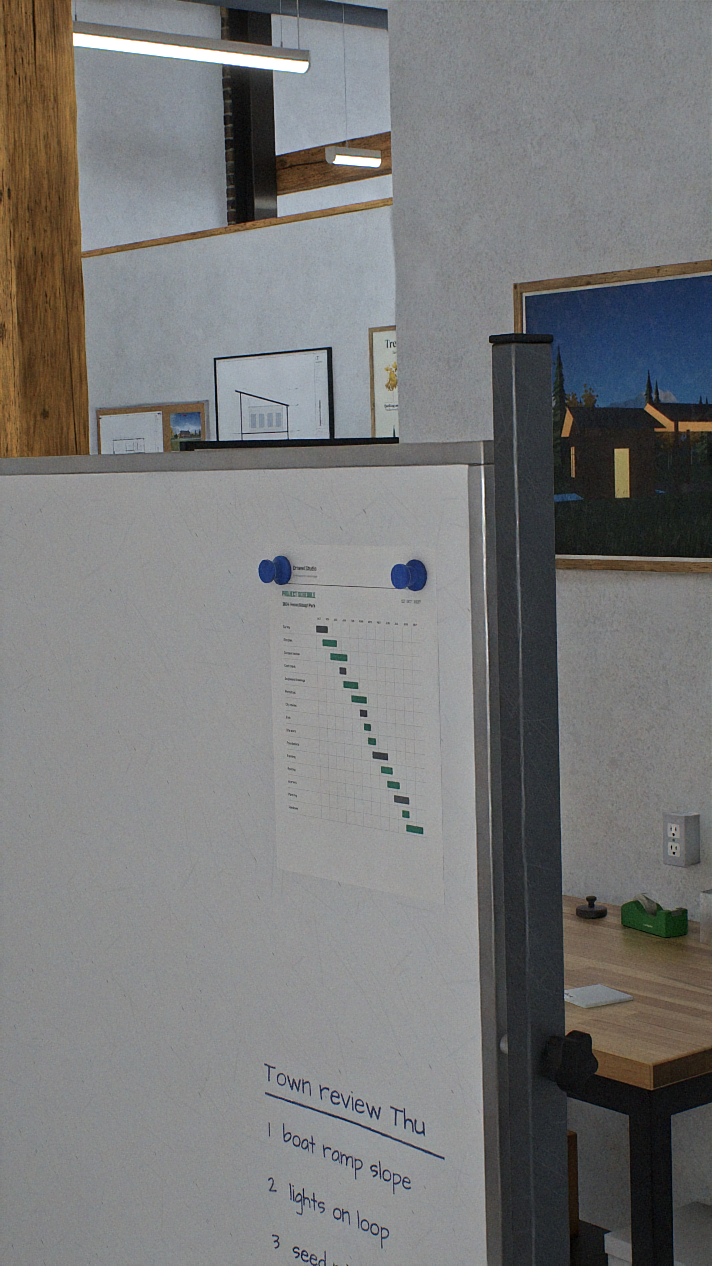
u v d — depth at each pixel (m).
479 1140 1.631
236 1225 1.897
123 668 1.971
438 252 4.799
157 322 11.144
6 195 6.157
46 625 2.073
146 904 1.972
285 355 10.276
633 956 3.956
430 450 1.609
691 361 4.210
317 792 1.754
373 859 1.704
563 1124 1.587
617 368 4.367
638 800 4.448
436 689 1.628
